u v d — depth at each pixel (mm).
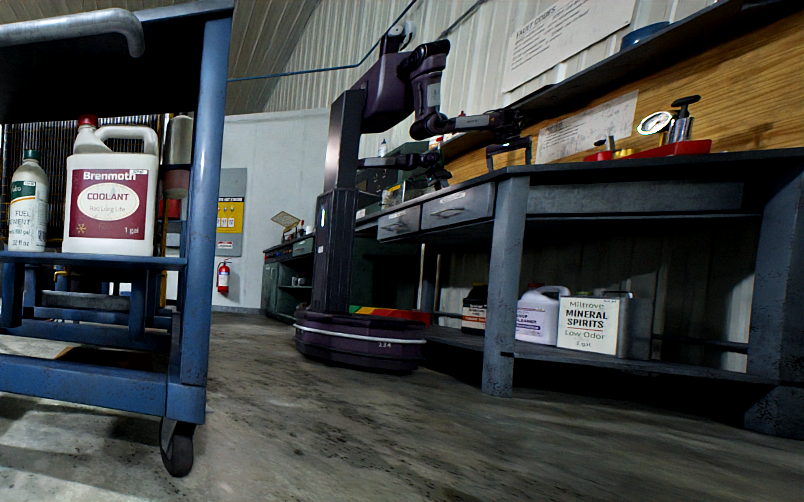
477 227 1468
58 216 882
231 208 4517
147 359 1475
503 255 1290
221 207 4587
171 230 1943
